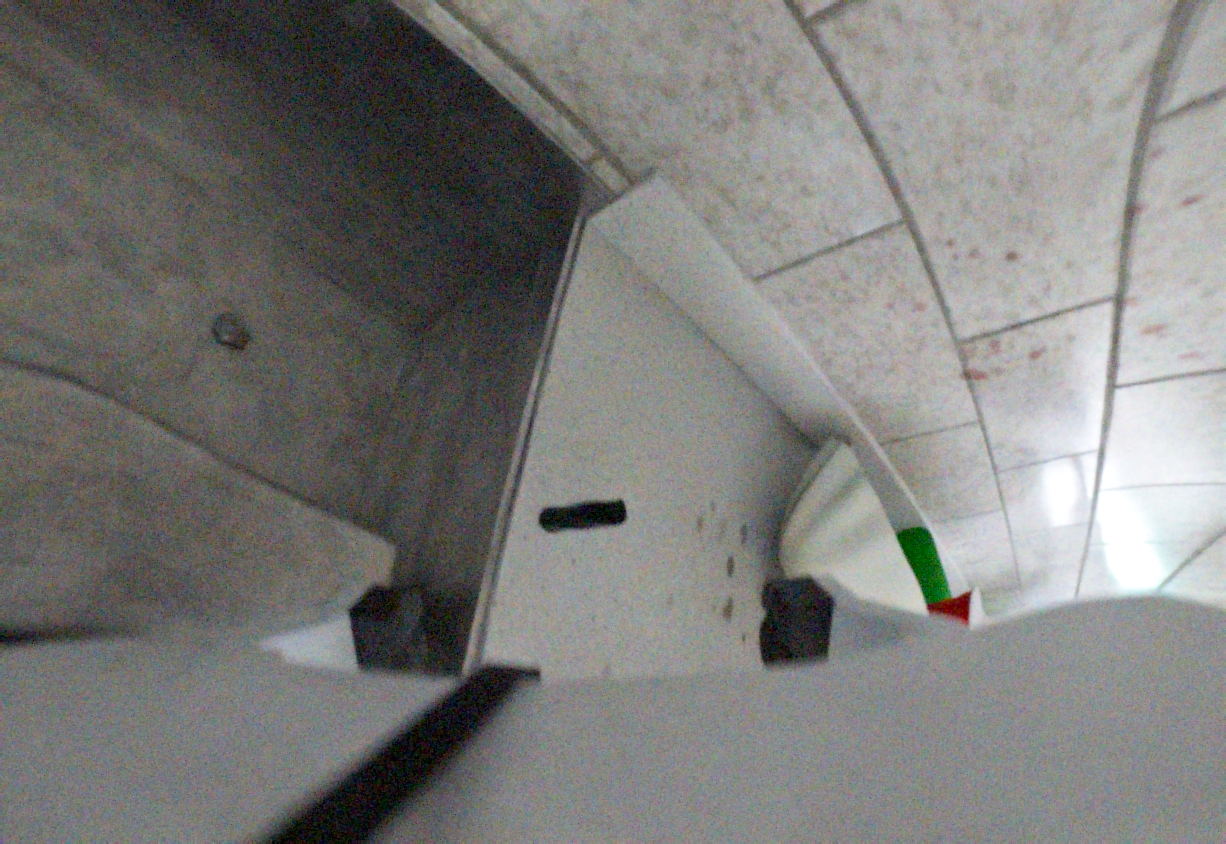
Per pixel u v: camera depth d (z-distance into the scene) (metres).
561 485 0.205
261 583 0.146
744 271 0.260
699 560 0.261
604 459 0.225
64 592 0.107
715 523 0.277
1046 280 0.211
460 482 0.216
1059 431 0.315
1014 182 0.175
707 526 0.271
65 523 0.109
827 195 0.212
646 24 0.165
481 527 0.189
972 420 0.330
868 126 0.179
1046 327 0.237
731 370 0.321
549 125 0.210
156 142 0.228
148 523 0.122
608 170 0.226
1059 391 0.278
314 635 0.077
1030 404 0.298
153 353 0.229
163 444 0.130
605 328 0.242
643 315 0.266
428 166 0.233
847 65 0.160
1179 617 0.051
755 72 0.173
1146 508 0.388
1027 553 0.548
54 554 0.107
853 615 0.084
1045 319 0.232
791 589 0.096
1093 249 0.187
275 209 0.269
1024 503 0.427
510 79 0.193
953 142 0.171
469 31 0.175
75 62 0.196
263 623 0.143
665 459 0.256
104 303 0.214
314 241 0.292
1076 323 0.227
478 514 0.194
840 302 0.267
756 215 0.231
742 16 0.155
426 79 0.191
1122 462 0.330
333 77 0.191
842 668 0.052
